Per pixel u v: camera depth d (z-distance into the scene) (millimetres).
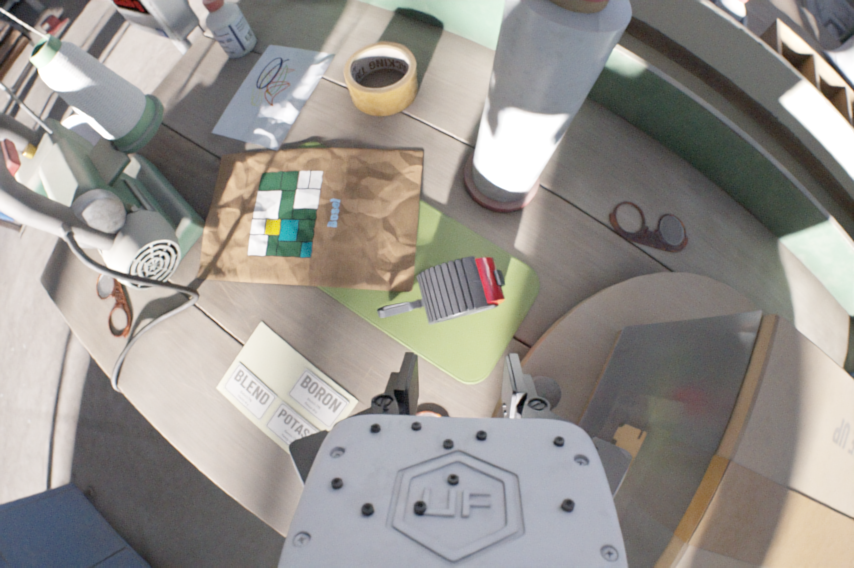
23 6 2073
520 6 158
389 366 387
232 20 403
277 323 400
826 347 355
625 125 423
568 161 417
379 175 419
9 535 620
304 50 465
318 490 97
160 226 308
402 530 82
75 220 226
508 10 171
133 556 1012
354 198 416
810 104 345
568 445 109
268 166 431
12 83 1737
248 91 458
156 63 1550
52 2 1936
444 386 381
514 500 89
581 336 337
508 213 409
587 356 333
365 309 395
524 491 92
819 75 385
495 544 77
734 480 126
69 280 426
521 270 394
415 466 106
